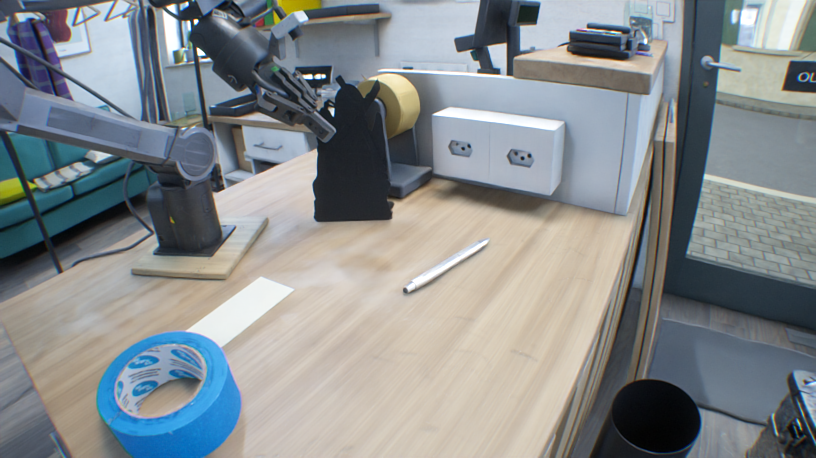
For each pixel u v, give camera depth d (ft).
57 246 8.142
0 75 0.877
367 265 1.629
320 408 1.034
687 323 5.247
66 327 1.277
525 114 1.956
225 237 1.776
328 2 7.112
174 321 1.342
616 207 1.883
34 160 7.960
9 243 6.863
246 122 6.454
